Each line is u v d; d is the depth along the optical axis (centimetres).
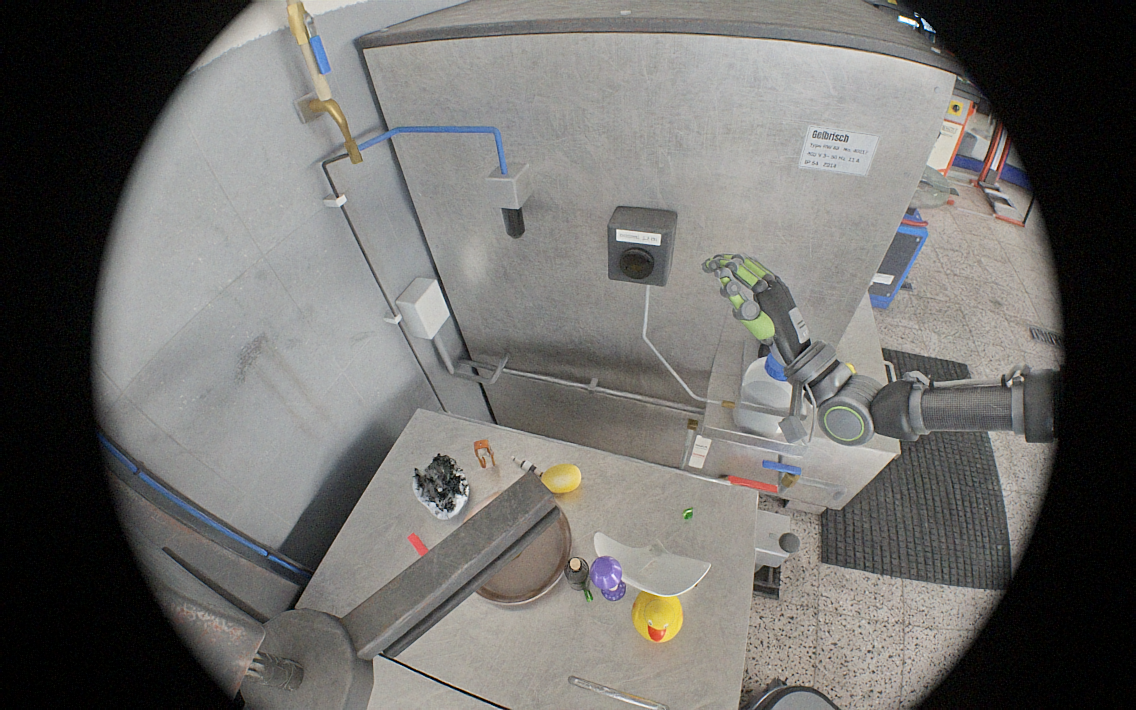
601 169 76.0
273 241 65.6
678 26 55.3
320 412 82.8
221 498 63.5
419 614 26.8
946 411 36.8
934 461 155.2
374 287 91.4
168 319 51.4
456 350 130.0
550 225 88.5
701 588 67.5
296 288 72.0
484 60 66.9
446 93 73.2
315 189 71.3
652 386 118.3
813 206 68.8
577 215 84.8
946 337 199.5
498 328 119.9
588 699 57.9
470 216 93.1
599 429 144.5
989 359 187.8
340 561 73.5
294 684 22.0
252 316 64.6
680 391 116.2
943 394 37.5
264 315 66.8
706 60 57.9
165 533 45.7
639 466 83.1
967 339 197.6
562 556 71.7
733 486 79.0
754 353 97.2
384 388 101.0
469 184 86.8
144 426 49.8
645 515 76.5
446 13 79.0
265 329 67.5
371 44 68.9
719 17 54.3
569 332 111.9
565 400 137.4
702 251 82.2
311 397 79.9
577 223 86.2
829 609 125.8
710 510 76.3
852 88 54.1
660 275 80.5
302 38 55.5
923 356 191.4
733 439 91.4
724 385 103.0
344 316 84.6
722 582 67.8
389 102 77.4
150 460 51.0
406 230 97.7
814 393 46.1
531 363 127.8
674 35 56.6
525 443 88.3
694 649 61.4
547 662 61.6
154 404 51.0
